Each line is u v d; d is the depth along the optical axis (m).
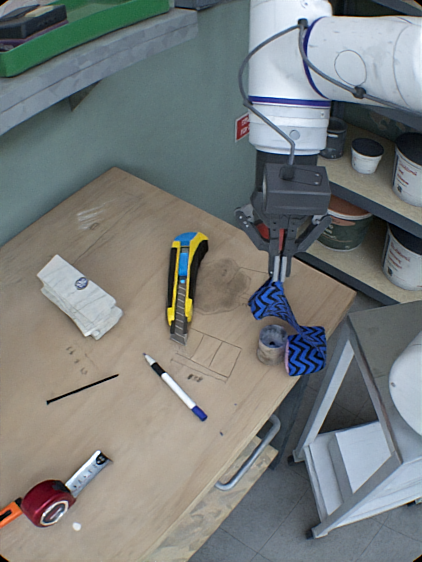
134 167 1.064
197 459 0.570
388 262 1.717
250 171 1.544
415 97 0.352
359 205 1.538
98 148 0.939
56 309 0.737
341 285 0.756
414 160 1.340
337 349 0.889
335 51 0.388
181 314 0.708
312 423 1.134
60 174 0.888
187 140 1.178
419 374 0.474
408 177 1.404
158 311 0.730
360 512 1.099
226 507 1.155
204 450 0.578
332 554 1.198
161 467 0.563
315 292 0.748
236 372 0.655
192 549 1.074
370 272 1.792
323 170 0.466
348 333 0.819
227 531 1.278
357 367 1.655
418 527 1.212
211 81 1.130
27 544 0.476
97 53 0.496
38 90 0.458
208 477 0.553
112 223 0.871
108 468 0.561
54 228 0.868
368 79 0.377
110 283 0.771
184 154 1.198
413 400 0.505
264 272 0.779
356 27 0.369
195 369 0.660
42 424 0.601
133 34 0.522
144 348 0.685
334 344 1.727
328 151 1.620
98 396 0.632
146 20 0.560
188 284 0.731
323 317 0.714
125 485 0.546
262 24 0.447
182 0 0.851
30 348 0.686
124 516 0.517
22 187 0.823
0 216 0.810
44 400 0.627
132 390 0.639
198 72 1.070
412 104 0.365
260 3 0.439
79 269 0.794
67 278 0.706
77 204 0.914
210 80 1.125
